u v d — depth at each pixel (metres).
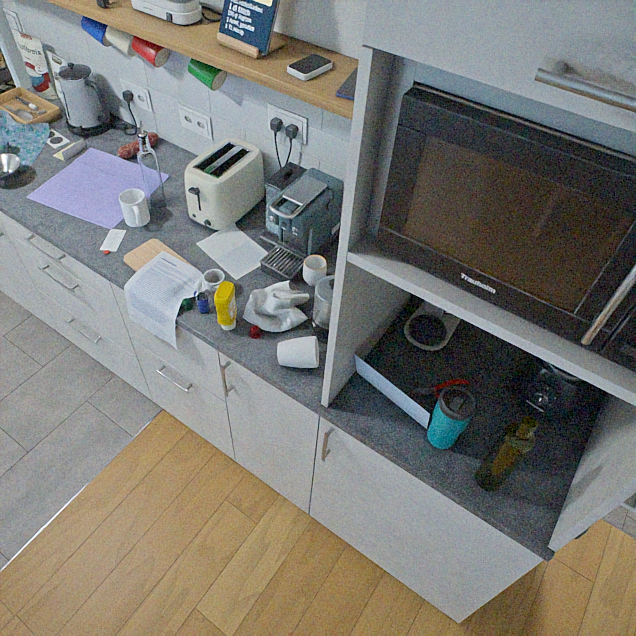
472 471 1.229
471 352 1.450
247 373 1.478
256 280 1.601
